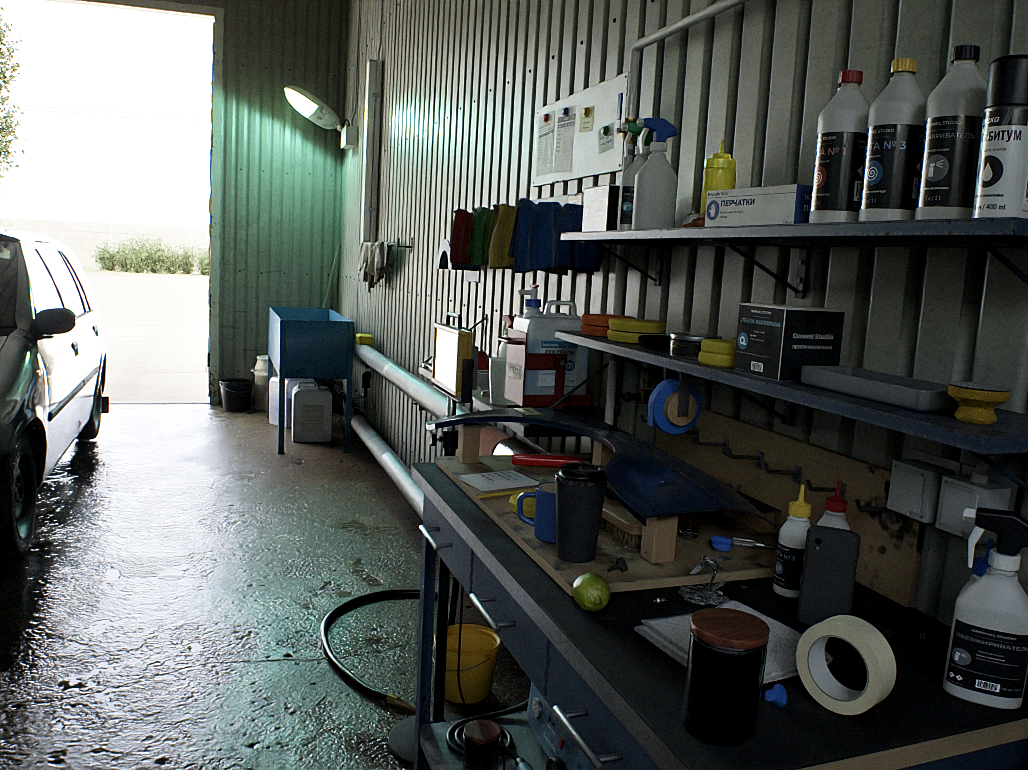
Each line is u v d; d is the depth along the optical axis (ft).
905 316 4.425
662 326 6.136
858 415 3.668
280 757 7.546
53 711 8.002
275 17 23.386
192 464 17.665
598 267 7.874
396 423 16.979
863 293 4.750
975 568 3.590
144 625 10.013
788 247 5.140
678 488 4.752
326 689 8.821
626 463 5.059
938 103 3.520
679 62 6.614
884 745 2.995
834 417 4.937
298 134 24.100
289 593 11.273
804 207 4.395
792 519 4.390
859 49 4.715
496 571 4.796
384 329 18.322
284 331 18.638
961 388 3.333
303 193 24.446
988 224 3.022
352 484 16.875
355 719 8.270
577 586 4.053
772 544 5.046
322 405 20.346
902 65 3.787
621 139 7.509
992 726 3.191
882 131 3.798
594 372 8.111
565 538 4.539
